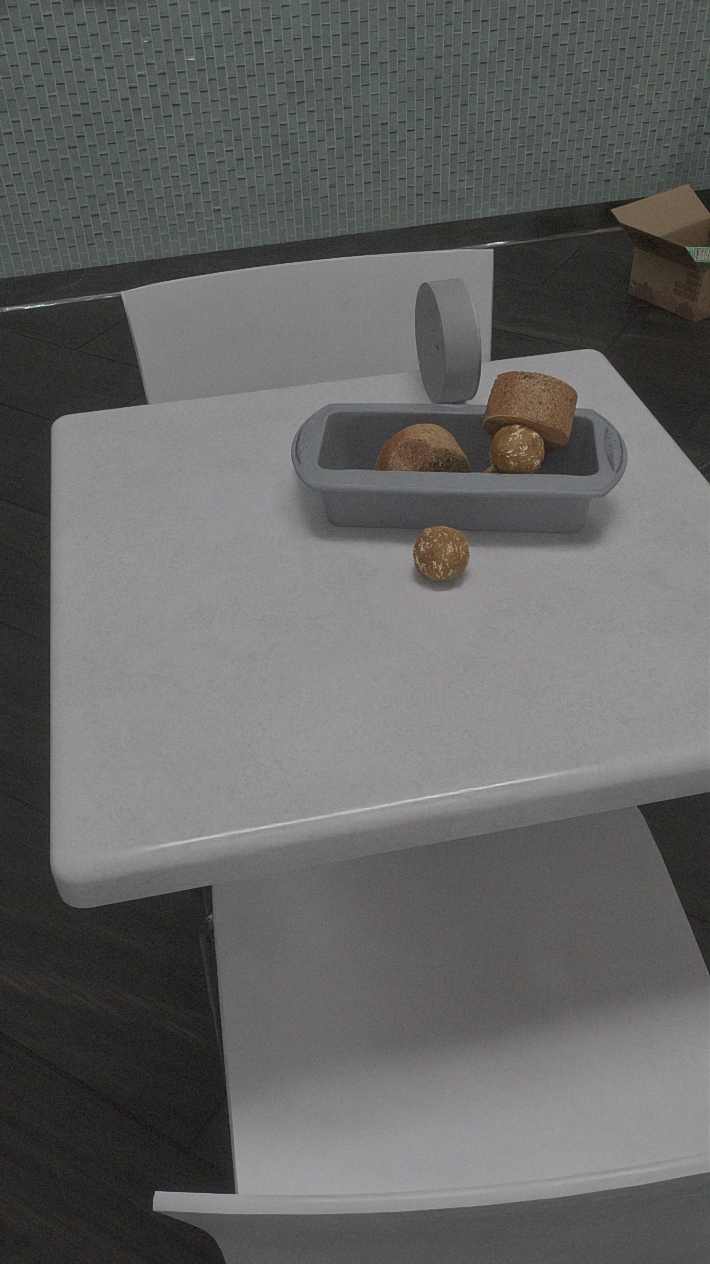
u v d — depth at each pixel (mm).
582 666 798
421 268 1323
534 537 918
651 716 758
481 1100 887
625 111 3164
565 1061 907
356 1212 501
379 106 2986
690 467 991
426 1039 923
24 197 2907
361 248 3224
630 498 956
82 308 3076
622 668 795
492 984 957
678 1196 646
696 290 2855
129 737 757
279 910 1011
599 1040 918
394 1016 937
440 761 732
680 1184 556
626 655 805
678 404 2585
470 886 1034
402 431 916
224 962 966
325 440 945
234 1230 607
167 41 2758
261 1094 887
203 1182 1279
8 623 2052
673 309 2942
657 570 880
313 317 1332
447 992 952
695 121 3236
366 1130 871
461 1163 854
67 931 1541
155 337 1290
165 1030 1424
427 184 3155
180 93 2842
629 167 3276
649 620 834
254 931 992
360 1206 501
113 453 1037
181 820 701
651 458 1003
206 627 843
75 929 1544
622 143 3223
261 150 2982
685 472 985
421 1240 648
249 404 1099
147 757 743
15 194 2897
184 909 1564
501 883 1034
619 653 807
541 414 879
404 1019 935
